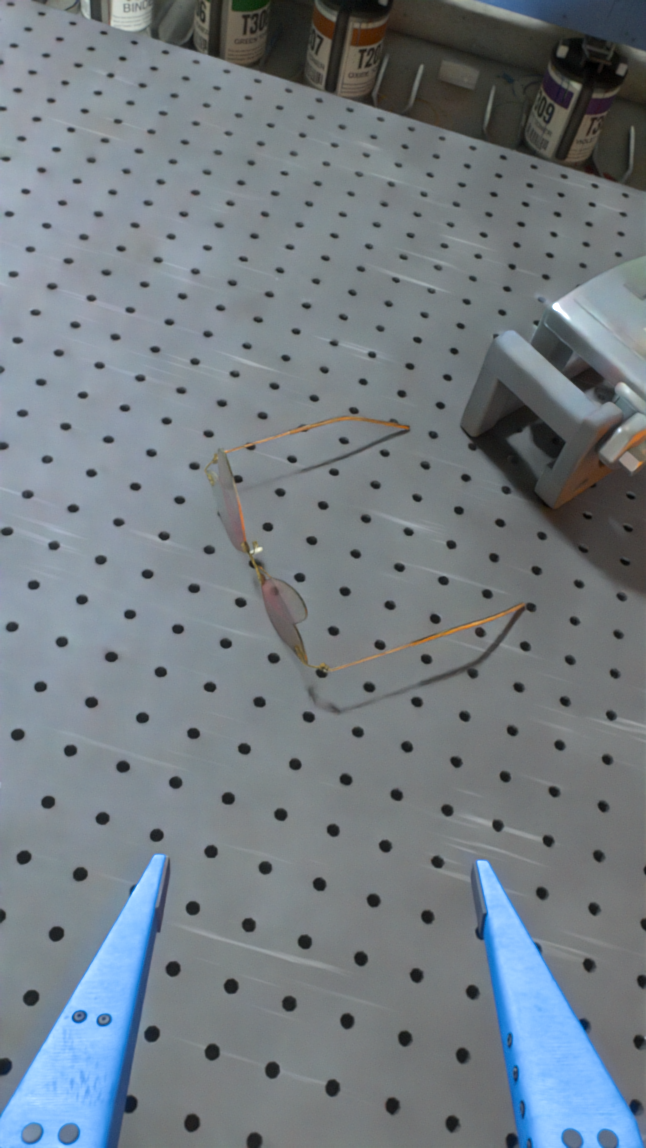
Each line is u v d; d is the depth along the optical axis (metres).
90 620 0.469
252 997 0.391
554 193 0.729
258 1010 0.389
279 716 0.460
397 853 0.434
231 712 0.456
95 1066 0.230
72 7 1.401
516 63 1.549
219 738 0.448
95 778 0.428
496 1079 0.391
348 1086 0.380
